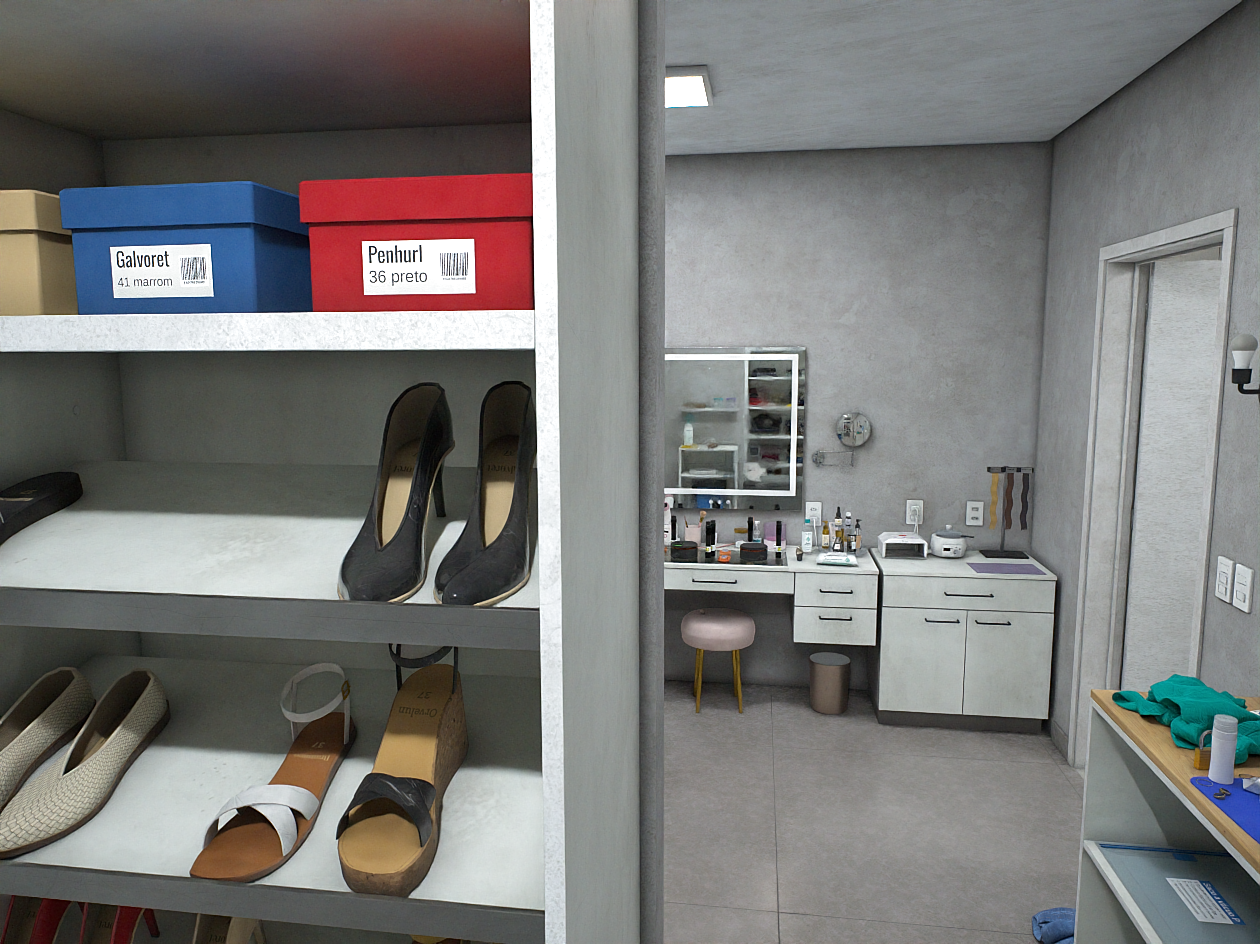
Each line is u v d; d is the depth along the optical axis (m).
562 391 0.696
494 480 0.860
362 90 0.963
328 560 0.859
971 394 4.390
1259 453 2.427
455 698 0.931
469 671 1.208
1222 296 2.611
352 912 0.776
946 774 3.729
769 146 4.276
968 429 4.413
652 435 1.149
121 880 0.805
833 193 4.366
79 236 0.803
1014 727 4.141
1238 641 2.517
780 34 2.758
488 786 0.924
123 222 0.787
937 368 4.398
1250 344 2.335
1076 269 3.858
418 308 0.766
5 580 0.847
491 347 0.688
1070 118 3.778
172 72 0.898
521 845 0.847
